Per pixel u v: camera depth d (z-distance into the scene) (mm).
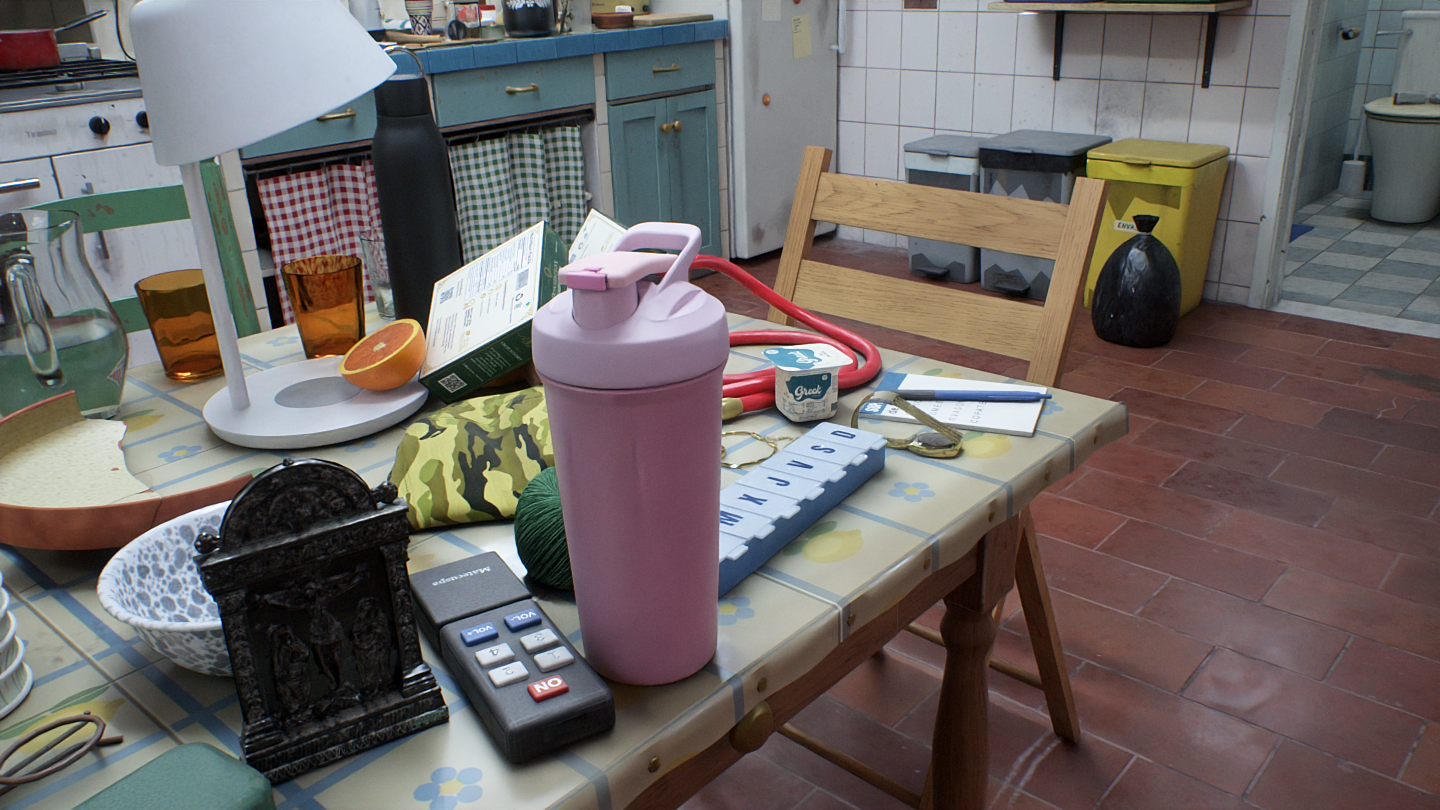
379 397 973
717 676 617
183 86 815
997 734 1720
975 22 3938
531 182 3462
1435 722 1715
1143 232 3237
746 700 624
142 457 916
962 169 3793
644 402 537
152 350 2681
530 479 796
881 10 4169
